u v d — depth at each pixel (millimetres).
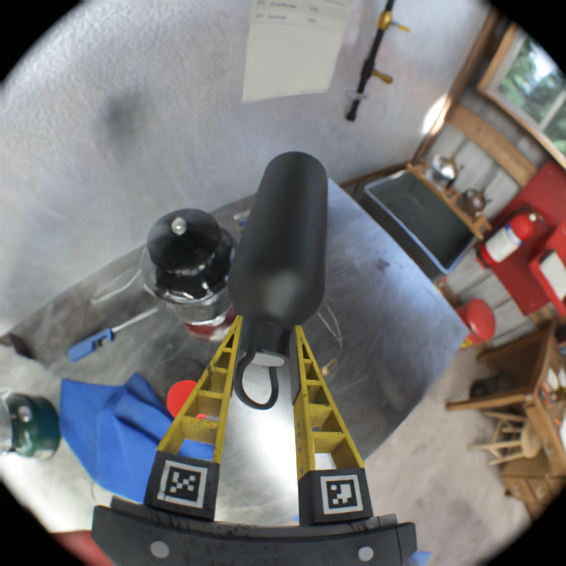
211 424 89
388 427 480
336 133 731
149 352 486
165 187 520
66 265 465
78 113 258
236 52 344
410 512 1006
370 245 716
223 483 384
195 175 551
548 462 710
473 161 1088
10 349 393
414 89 724
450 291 1653
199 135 466
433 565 763
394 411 499
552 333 882
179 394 375
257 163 649
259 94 460
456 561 751
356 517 63
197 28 263
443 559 781
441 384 1445
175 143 445
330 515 63
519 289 1123
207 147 506
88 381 424
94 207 423
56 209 354
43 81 171
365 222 758
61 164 301
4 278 334
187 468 69
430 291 673
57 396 386
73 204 378
